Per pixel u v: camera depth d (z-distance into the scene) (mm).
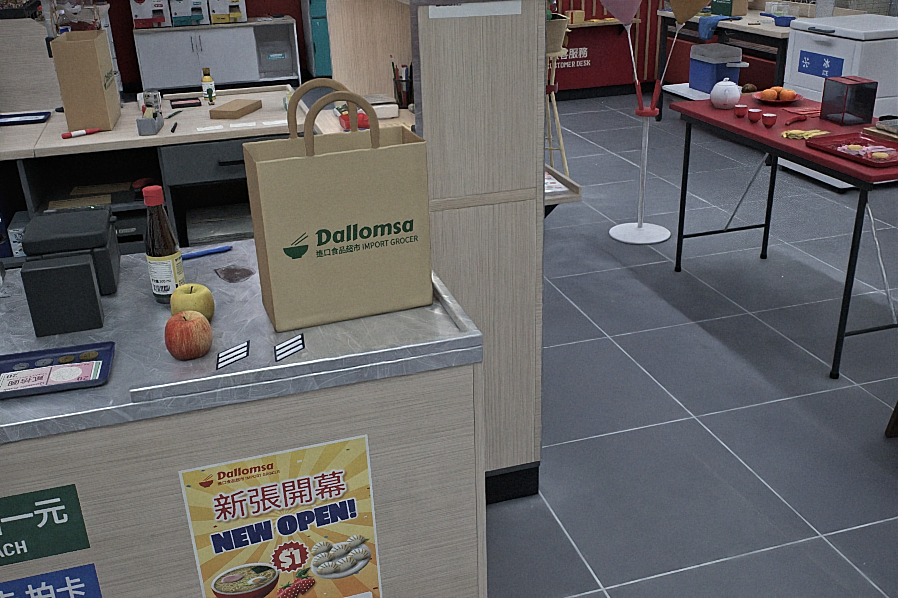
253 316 1580
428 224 1539
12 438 1276
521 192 2108
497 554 2259
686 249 4194
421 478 1514
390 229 1516
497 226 2123
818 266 3948
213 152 2969
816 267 3938
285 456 1420
